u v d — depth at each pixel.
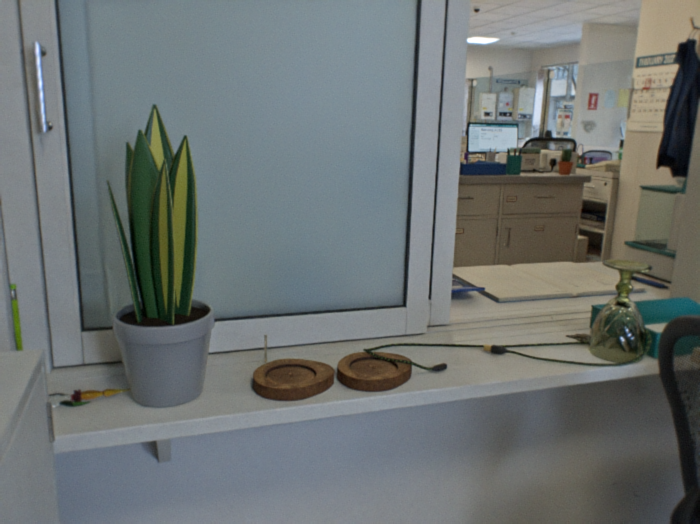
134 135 0.917
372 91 1.018
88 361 0.963
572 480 1.296
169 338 0.793
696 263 1.340
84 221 0.922
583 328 1.212
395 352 1.059
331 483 1.106
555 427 1.247
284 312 1.059
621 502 1.360
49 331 0.942
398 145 1.055
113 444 0.776
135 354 0.804
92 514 0.976
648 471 1.364
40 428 0.644
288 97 0.977
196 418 0.807
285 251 1.034
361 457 1.113
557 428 1.249
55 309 0.929
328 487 1.106
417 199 1.080
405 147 1.060
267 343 1.052
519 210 3.142
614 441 1.309
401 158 1.062
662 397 1.325
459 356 1.048
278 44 0.953
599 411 1.275
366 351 0.998
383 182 1.062
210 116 0.945
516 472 1.241
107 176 0.918
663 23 3.798
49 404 0.682
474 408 1.170
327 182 1.030
